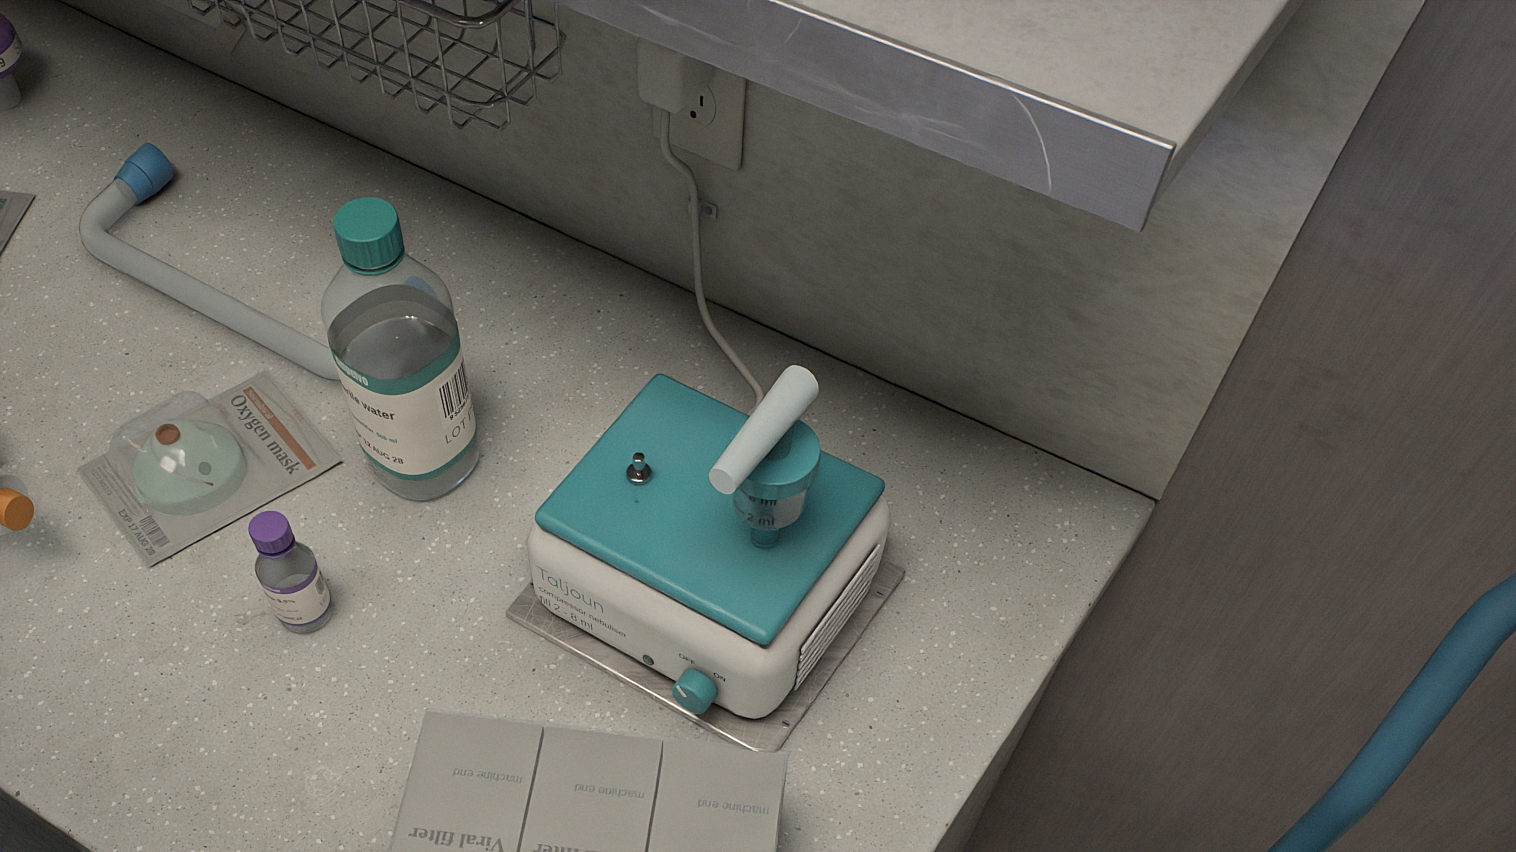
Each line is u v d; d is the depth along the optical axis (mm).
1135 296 757
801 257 879
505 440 906
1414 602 816
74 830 777
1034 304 801
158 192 1032
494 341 949
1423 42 591
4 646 839
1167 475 843
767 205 862
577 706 806
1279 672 927
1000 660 811
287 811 778
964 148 455
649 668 810
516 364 938
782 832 762
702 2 471
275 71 1050
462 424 848
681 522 746
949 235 798
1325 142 635
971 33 452
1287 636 897
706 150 849
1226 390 777
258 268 990
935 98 447
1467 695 848
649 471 758
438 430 832
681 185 892
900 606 832
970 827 1217
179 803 783
